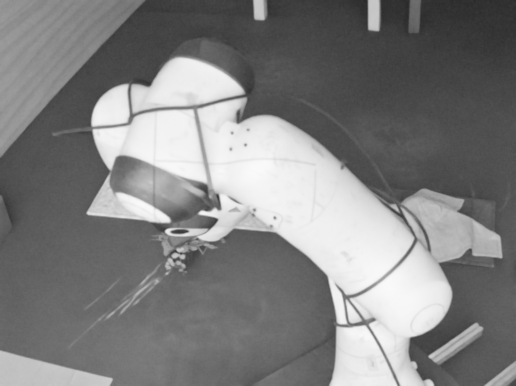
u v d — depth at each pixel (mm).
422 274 856
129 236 1580
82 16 2202
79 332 1364
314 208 786
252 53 2223
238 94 800
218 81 782
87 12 2229
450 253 1454
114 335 1354
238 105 803
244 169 752
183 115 763
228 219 1194
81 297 1439
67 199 1701
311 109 1941
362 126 1861
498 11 2394
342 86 2028
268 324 1353
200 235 1284
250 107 1969
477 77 2031
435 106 1917
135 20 2494
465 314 1331
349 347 1018
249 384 1244
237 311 1385
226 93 786
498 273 1408
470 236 1457
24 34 1900
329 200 792
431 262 880
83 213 1654
